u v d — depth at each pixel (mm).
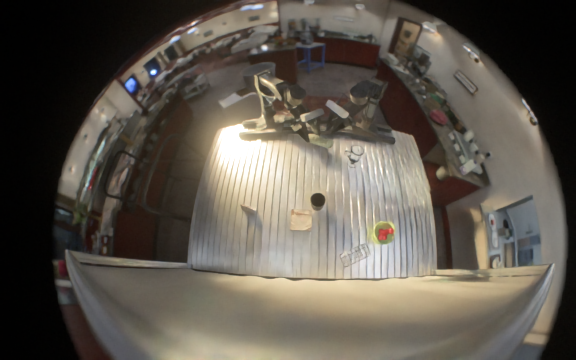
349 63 2310
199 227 904
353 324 203
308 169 943
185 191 1883
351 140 989
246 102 1155
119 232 1019
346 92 2142
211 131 2028
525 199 448
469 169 849
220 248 883
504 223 910
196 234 893
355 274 865
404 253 878
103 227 856
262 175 952
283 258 876
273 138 978
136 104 1730
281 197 921
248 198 920
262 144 972
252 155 963
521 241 1788
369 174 942
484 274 445
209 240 888
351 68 2331
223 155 966
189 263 870
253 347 131
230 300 282
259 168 946
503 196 734
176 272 625
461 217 1452
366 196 921
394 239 891
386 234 824
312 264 872
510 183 596
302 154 958
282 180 946
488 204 975
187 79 1664
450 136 1006
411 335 148
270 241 889
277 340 153
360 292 471
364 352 123
